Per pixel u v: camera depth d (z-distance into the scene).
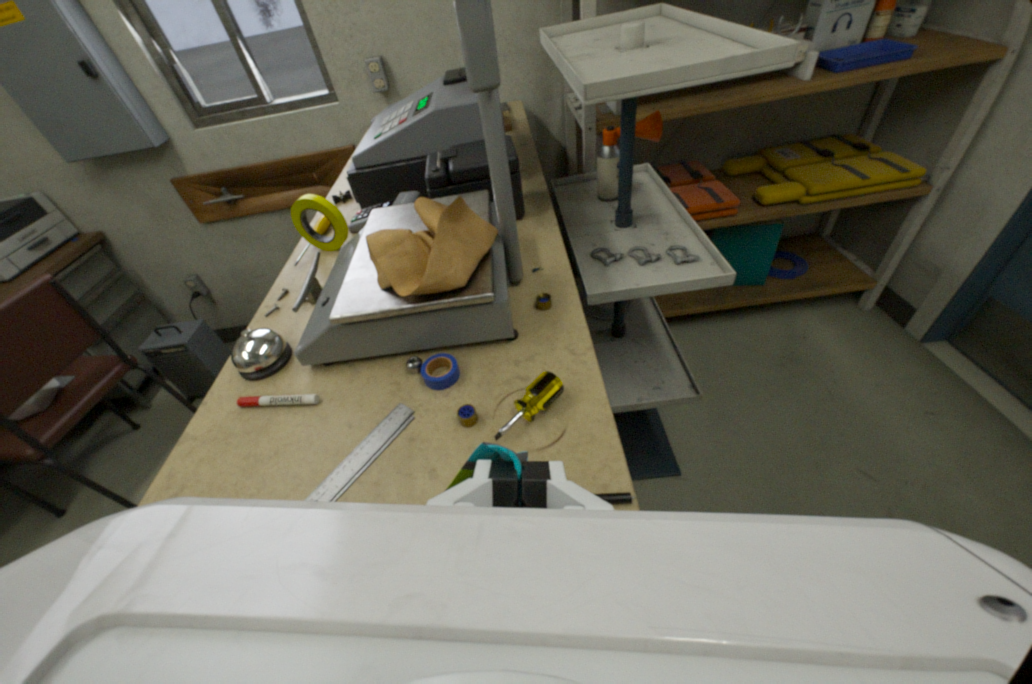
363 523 0.096
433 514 0.099
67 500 1.735
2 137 1.630
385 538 0.090
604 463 0.460
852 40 1.348
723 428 1.490
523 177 1.045
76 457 1.903
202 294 2.086
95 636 0.070
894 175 1.399
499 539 0.089
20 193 1.776
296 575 0.080
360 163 0.994
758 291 1.753
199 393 2.023
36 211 1.726
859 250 1.841
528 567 0.081
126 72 1.492
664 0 1.393
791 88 1.205
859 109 1.636
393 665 0.064
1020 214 1.256
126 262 2.007
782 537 0.089
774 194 1.456
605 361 1.262
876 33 1.338
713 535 0.089
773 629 0.066
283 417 0.588
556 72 1.523
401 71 1.509
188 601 0.074
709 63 0.594
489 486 0.134
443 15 1.404
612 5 1.398
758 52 0.587
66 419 1.389
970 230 1.394
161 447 1.863
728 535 0.089
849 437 1.393
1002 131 1.268
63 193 1.779
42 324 1.306
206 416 0.614
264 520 0.097
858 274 1.730
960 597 0.073
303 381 0.635
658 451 1.455
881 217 1.712
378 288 0.597
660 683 0.060
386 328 0.591
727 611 0.070
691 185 1.566
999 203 1.302
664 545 0.086
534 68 1.513
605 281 0.921
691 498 1.333
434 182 0.823
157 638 0.070
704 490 1.344
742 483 1.340
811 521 0.095
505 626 0.067
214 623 0.071
